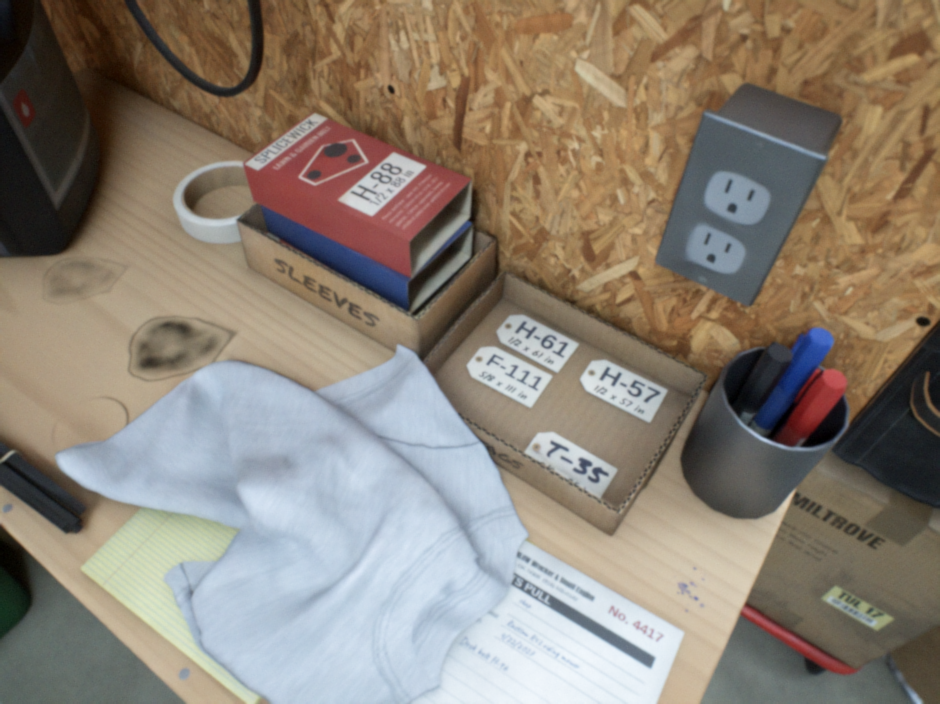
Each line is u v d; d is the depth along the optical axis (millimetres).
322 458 460
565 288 586
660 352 539
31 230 609
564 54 440
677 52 395
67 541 470
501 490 497
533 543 477
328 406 512
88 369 560
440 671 422
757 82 380
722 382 442
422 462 503
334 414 505
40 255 631
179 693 415
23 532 474
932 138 346
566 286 583
